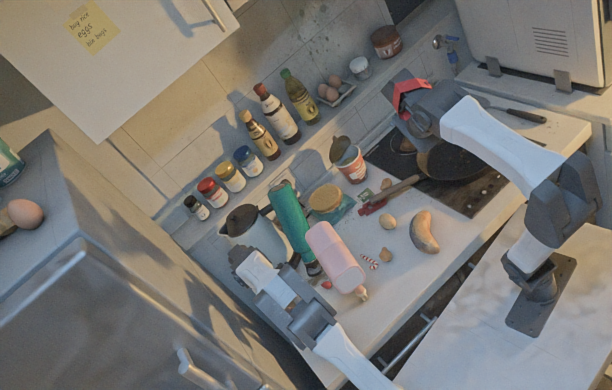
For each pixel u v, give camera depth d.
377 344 1.156
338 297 1.274
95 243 0.704
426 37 1.583
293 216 1.282
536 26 1.298
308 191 1.584
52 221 0.738
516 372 0.916
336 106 1.546
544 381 0.883
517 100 1.491
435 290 1.191
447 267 1.178
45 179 0.874
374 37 1.576
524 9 1.288
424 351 1.032
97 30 0.916
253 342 1.166
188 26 1.000
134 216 1.125
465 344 0.999
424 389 0.980
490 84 1.566
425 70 1.647
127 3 0.924
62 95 0.930
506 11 1.344
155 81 1.010
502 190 1.243
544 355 0.912
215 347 0.826
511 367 0.927
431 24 1.601
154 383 0.784
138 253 0.872
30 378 0.667
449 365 0.987
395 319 1.152
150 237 1.091
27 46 0.869
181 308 0.833
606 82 1.275
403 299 1.174
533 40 1.342
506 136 0.685
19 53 0.867
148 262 0.883
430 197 1.347
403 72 0.817
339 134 1.566
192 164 1.471
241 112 1.431
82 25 0.900
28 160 1.000
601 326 0.897
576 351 0.890
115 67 0.959
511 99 1.509
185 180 1.481
